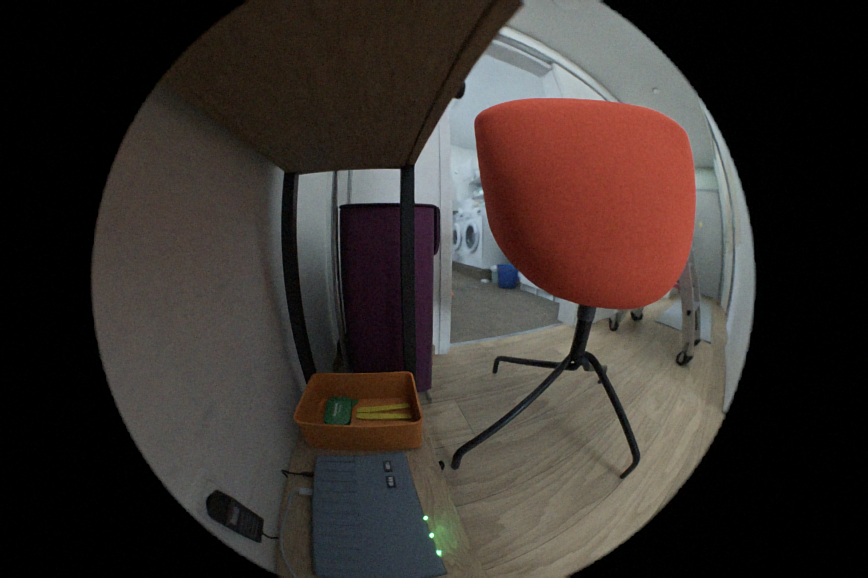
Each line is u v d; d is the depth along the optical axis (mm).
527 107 246
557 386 633
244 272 240
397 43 72
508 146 290
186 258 115
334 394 375
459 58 89
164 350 70
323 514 109
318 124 169
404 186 352
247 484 98
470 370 822
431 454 259
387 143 246
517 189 301
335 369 753
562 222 256
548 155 244
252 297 261
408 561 59
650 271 181
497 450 410
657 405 307
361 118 174
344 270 459
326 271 789
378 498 152
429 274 500
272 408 252
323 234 740
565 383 639
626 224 189
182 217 102
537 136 248
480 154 358
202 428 84
